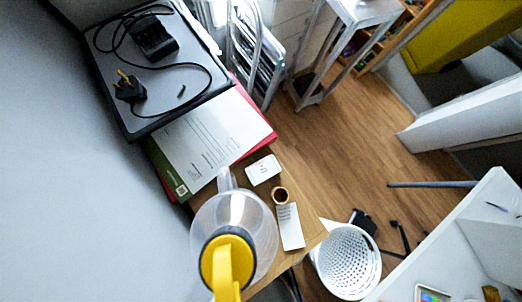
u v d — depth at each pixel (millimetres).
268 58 1046
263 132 376
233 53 1419
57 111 193
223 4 1213
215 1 1209
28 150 138
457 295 612
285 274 1163
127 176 254
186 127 372
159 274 201
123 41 320
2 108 134
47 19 274
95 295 126
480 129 1016
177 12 345
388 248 1318
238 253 126
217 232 133
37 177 134
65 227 134
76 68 283
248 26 1142
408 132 1458
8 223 101
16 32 191
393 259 1297
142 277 176
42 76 198
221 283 99
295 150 1515
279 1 804
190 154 355
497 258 584
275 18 889
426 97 1729
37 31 232
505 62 1938
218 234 131
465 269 638
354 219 1252
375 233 1346
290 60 1390
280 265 343
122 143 294
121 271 158
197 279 268
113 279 147
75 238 137
